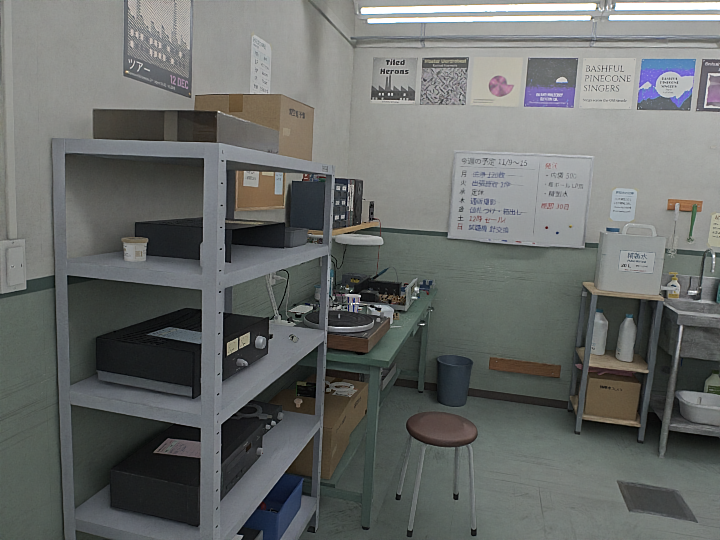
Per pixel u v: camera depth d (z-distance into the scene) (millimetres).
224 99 1763
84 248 1465
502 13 2758
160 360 1391
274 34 2515
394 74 3753
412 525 2257
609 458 3056
